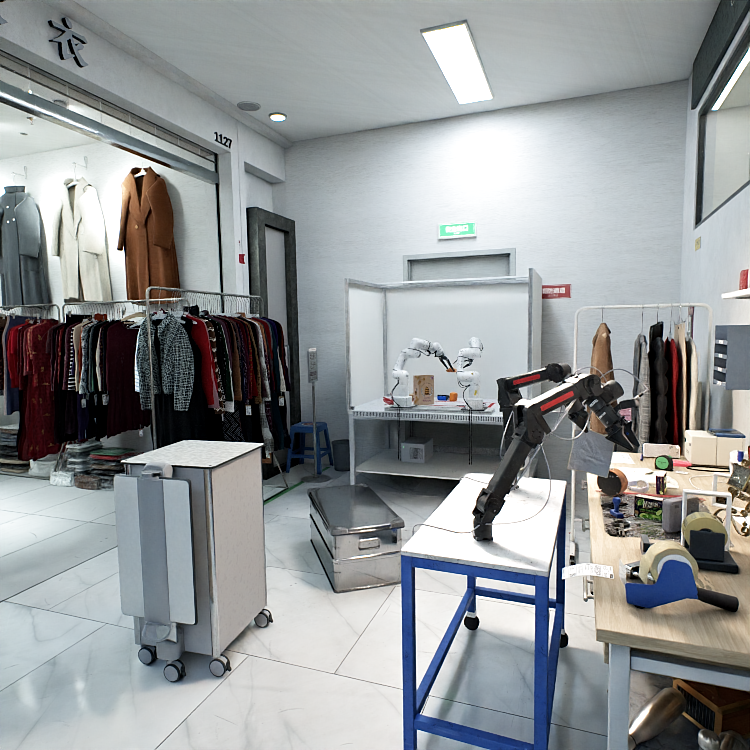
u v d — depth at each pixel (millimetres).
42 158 5712
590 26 3494
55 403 5089
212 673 2223
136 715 2008
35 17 3016
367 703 2046
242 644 2446
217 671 2212
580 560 3259
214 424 3844
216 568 2189
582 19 3413
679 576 1222
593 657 2307
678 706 1611
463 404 4652
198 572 2196
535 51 3793
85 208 5281
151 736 1902
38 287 5720
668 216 4404
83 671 2275
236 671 2253
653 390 3039
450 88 4296
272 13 3287
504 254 4896
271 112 4760
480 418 4056
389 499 4485
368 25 3432
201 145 4516
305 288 5597
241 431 4070
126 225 5119
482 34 3561
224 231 4792
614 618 1208
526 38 3621
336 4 3207
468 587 2505
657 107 4362
